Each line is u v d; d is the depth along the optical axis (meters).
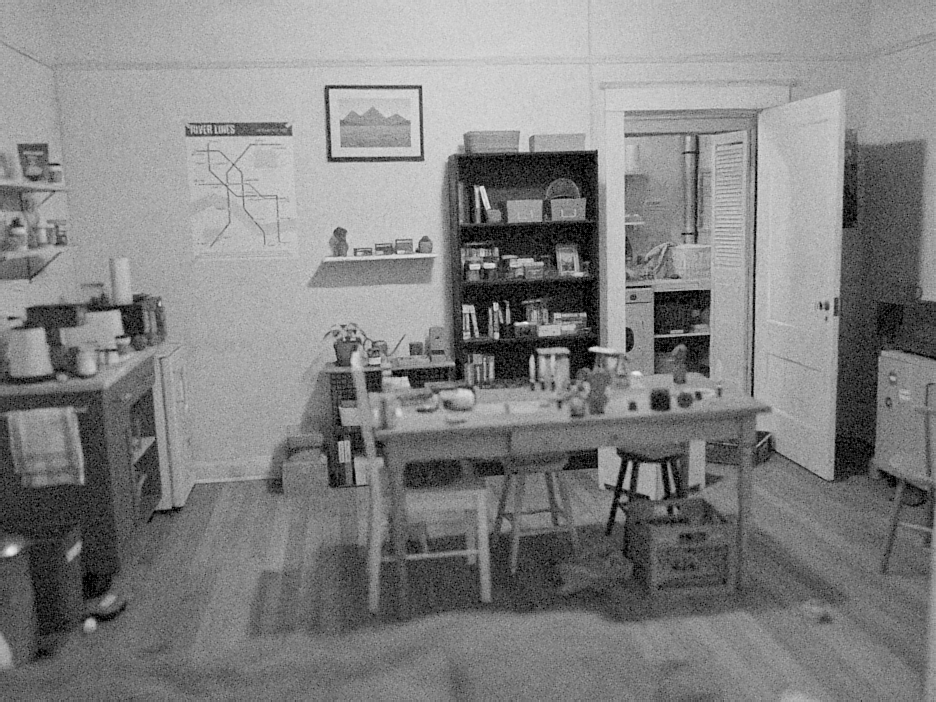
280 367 5.155
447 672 1.657
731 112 5.337
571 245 5.166
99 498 3.538
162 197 4.920
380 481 3.528
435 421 3.291
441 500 3.382
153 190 4.908
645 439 3.297
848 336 5.627
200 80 4.855
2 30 4.027
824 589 3.466
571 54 5.114
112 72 4.786
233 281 5.043
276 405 5.186
